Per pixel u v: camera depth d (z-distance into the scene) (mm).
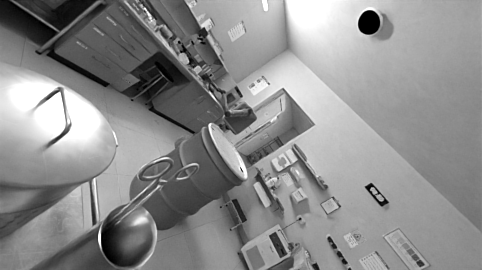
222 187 1351
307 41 2761
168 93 2418
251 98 3460
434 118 1617
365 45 1823
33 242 223
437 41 1250
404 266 2019
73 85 1522
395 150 2406
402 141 2177
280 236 2194
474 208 1810
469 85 1235
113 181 1322
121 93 2099
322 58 2668
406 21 1351
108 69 1716
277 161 2816
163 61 2479
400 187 2265
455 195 1932
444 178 1929
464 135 1467
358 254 2183
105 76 1755
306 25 2535
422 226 2080
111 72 1752
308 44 2787
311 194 2568
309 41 2711
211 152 1266
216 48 2606
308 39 2703
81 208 292
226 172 1279
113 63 1696
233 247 2305
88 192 1120
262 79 3523
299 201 2589
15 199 156
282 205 2646
